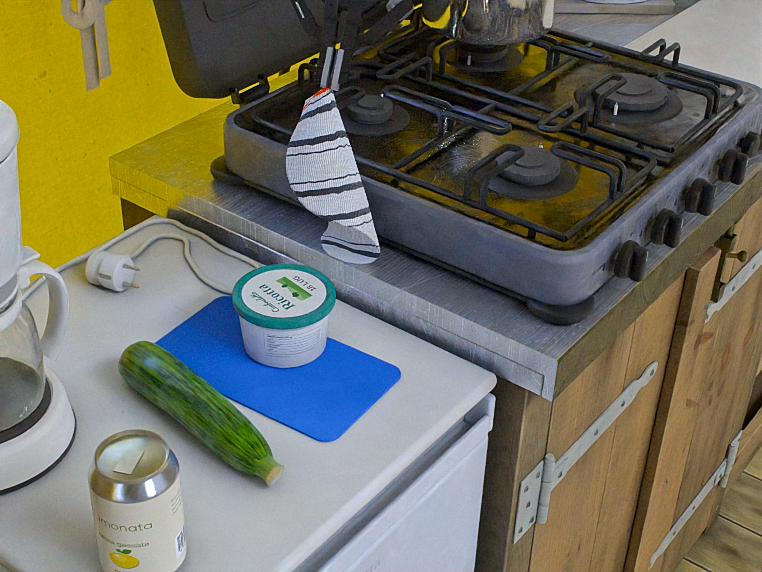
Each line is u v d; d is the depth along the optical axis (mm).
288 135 1273
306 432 1039
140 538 850
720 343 1672
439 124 1258
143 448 857
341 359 1127
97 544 882
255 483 988
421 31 1528
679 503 1836
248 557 920
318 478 995
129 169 1359
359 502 979
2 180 856
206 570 908
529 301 1126
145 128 1515
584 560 1509
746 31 1730
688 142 1301
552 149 1185
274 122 1315
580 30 1740
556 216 1160
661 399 1514
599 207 1151
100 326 1166
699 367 1624
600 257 1117
